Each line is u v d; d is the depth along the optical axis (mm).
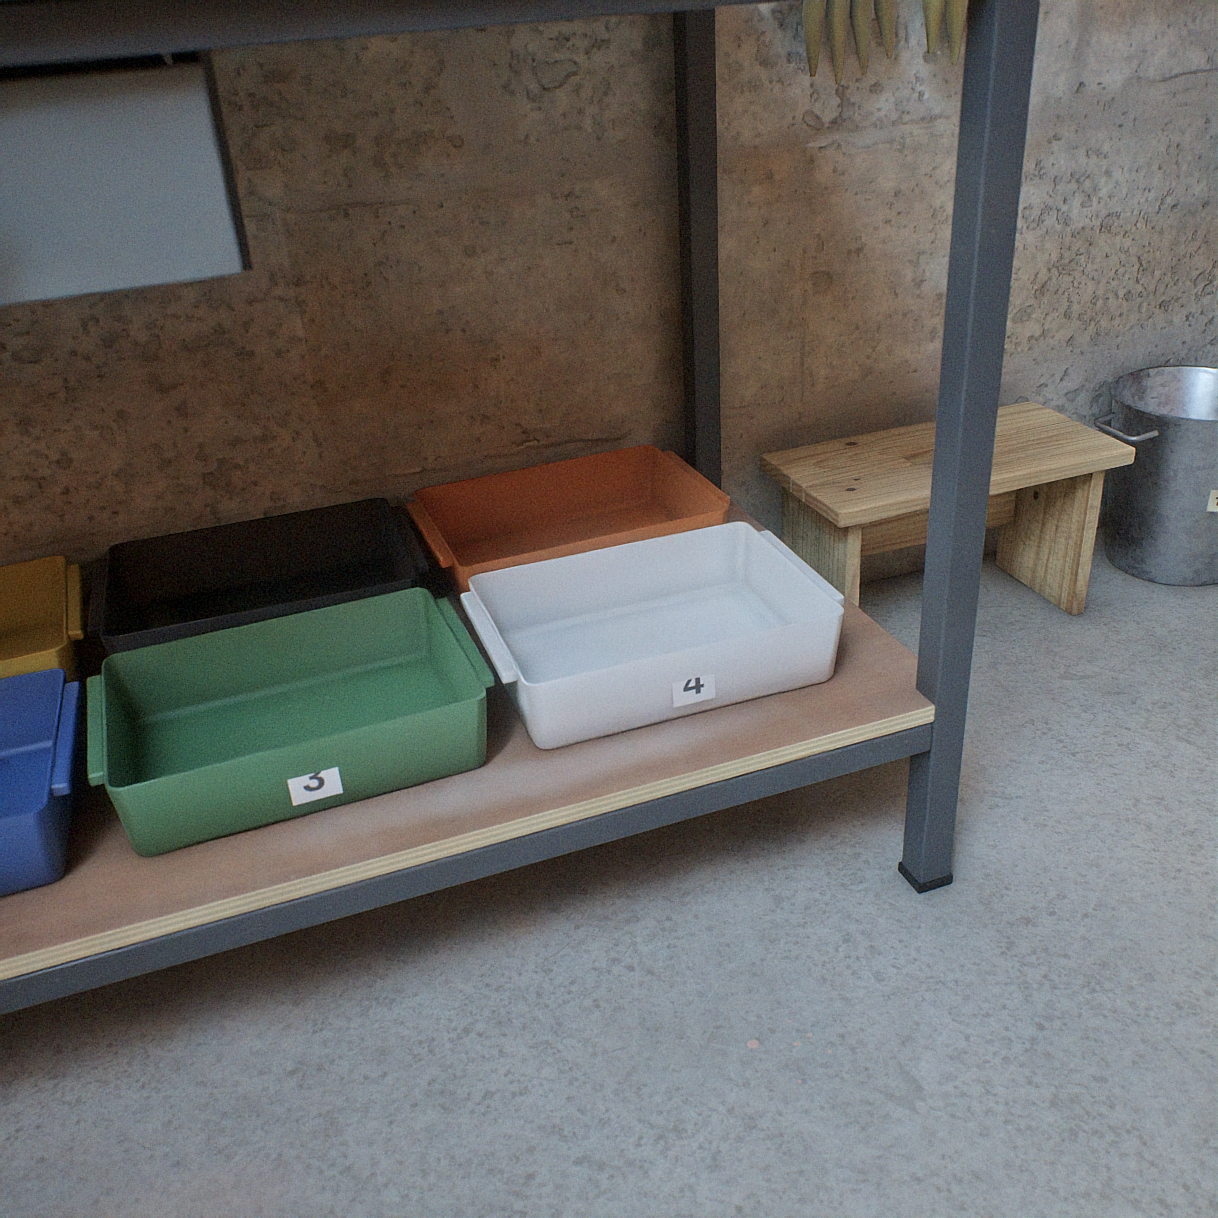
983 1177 908
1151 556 1673
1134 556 1694
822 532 1492
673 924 1160
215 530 1323
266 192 1240
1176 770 1321
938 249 1539
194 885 919
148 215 699
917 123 1455
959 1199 894
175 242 710
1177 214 1644
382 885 947
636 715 1055
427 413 1400
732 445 1562
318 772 965
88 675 1204
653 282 1422
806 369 1550
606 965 1118
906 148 1460
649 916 1171
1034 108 1500
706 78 1284
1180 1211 876
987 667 1525
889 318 1558
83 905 906
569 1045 1039
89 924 888
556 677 1145
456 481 1452
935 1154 927
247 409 1328
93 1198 935
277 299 1289
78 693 1035
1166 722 1400
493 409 1426
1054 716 1423
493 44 1250
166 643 1099
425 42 1227
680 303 1446
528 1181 927
